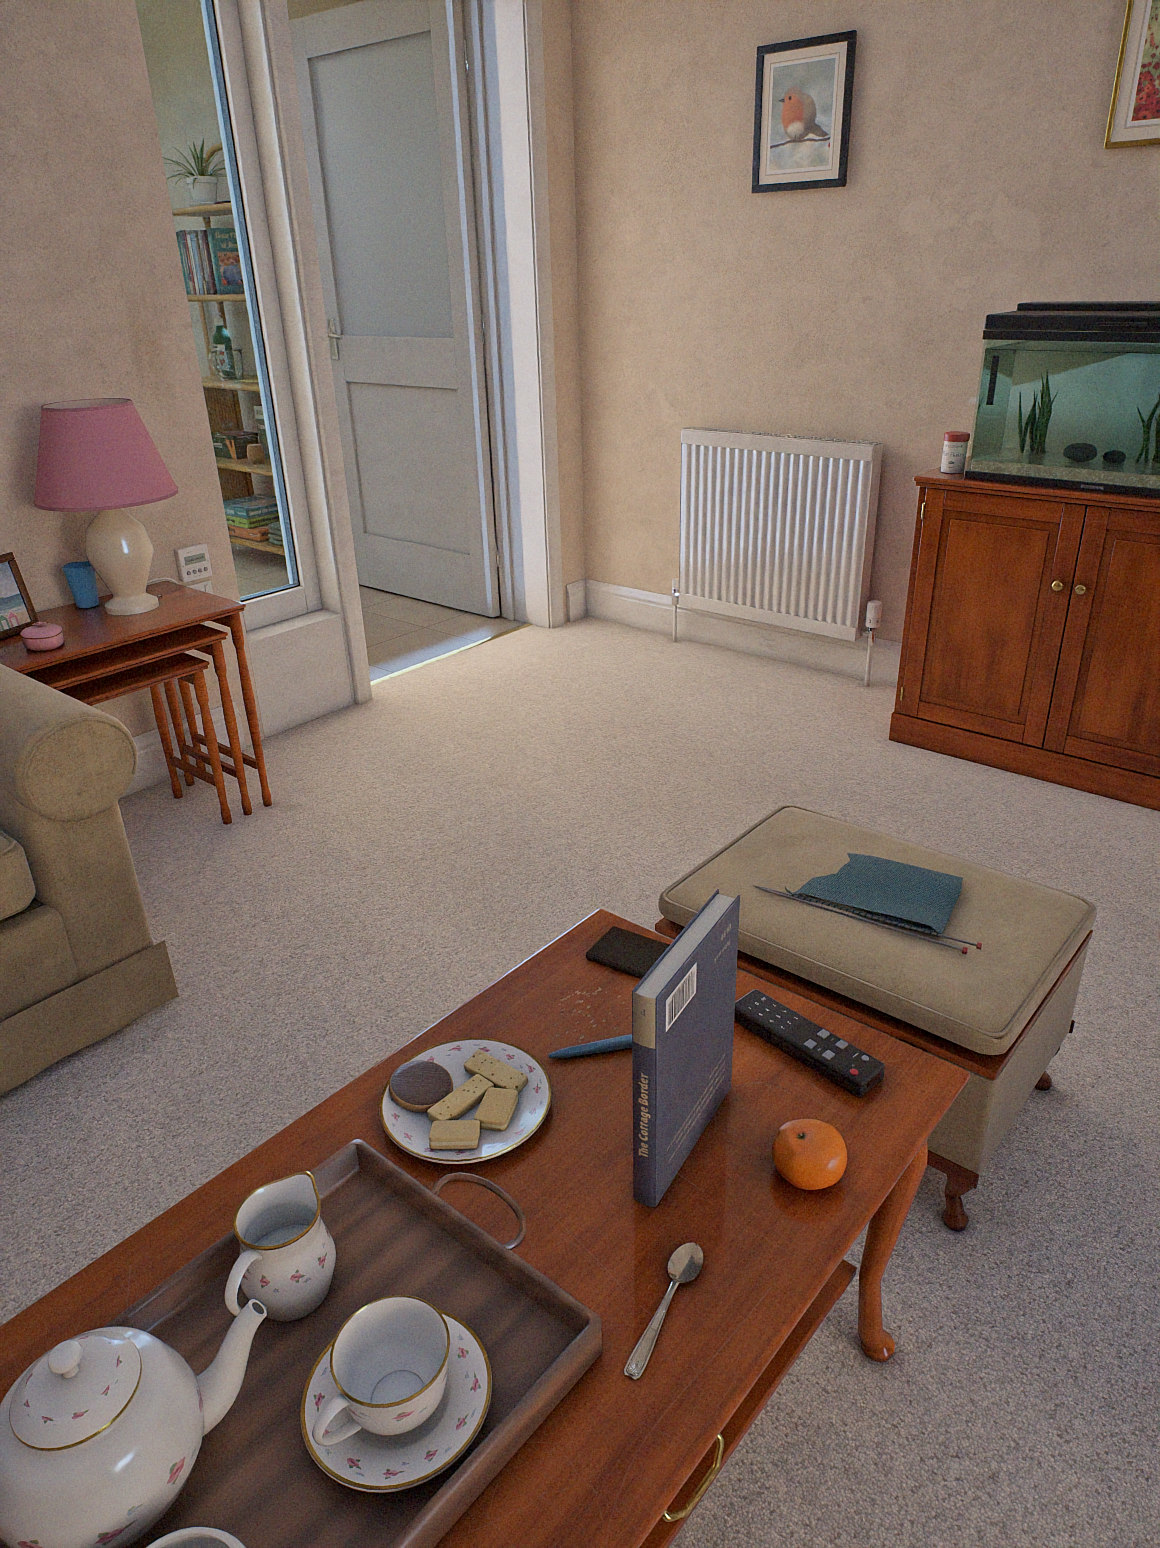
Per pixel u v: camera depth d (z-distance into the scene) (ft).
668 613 12.488
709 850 7.977
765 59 9.498
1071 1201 4.945
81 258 7.730
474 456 12.541
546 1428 2.583
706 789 8.899
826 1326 4.400
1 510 7.766
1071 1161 5.161
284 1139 3.467
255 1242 2.928
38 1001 5.751
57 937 5.738
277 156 8.712
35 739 5.333
